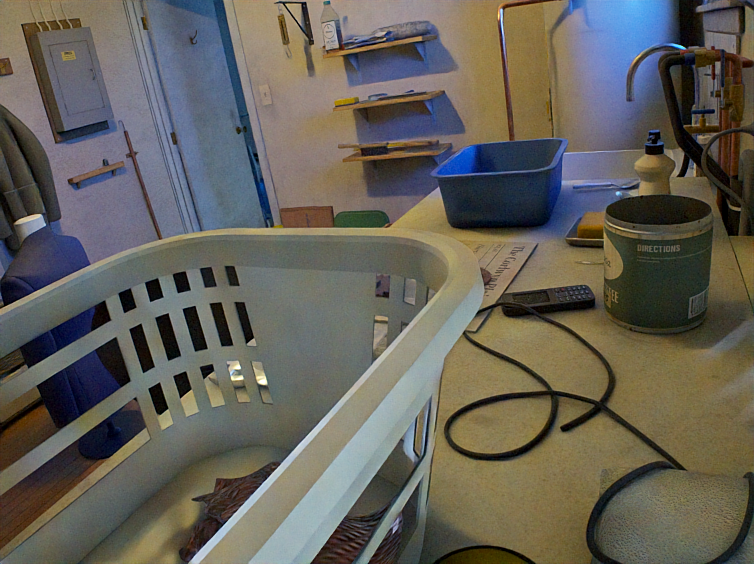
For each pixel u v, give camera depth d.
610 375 0.553
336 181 3.182
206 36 4.020
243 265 0.503
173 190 3.790
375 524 0.416
